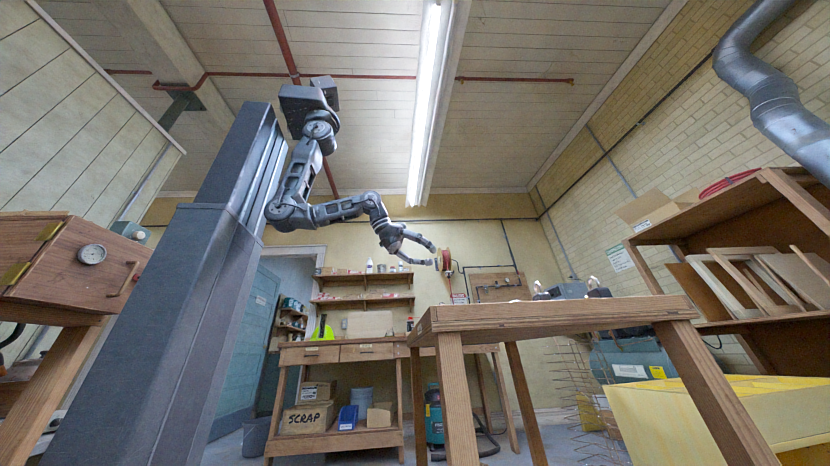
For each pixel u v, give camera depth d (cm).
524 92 260.7
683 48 194.5
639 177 230.6
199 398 48.6
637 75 230.6
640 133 228.9
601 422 225.0
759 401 73.8
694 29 187.3
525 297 316.5
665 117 208.1
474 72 239.2
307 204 68.8
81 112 139.0
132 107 166.8
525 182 401.8
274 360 386.8
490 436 208.1
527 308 46.7
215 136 254.8
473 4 192.4
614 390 104.4
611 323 47.5
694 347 45.5
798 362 140.2
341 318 294.3
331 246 344.0
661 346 178.8
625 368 195.9
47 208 124.4
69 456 33.0
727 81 156.8
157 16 179.2
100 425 35.0
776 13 139.2
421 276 326.9
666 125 207.4
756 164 157.1
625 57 234.0
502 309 46.4
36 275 64.4
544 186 372.0
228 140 68.5
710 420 42.1
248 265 66.4
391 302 305.1
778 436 69.3
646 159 224.1
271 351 391.4
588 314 46.7
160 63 191.5
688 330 47.1
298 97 83.5
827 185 110.2
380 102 262.3
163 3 182.4
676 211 166.6
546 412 253.6
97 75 147.0
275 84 239.6
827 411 77.0
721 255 141.3
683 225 173.0
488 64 233.2
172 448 42.1
